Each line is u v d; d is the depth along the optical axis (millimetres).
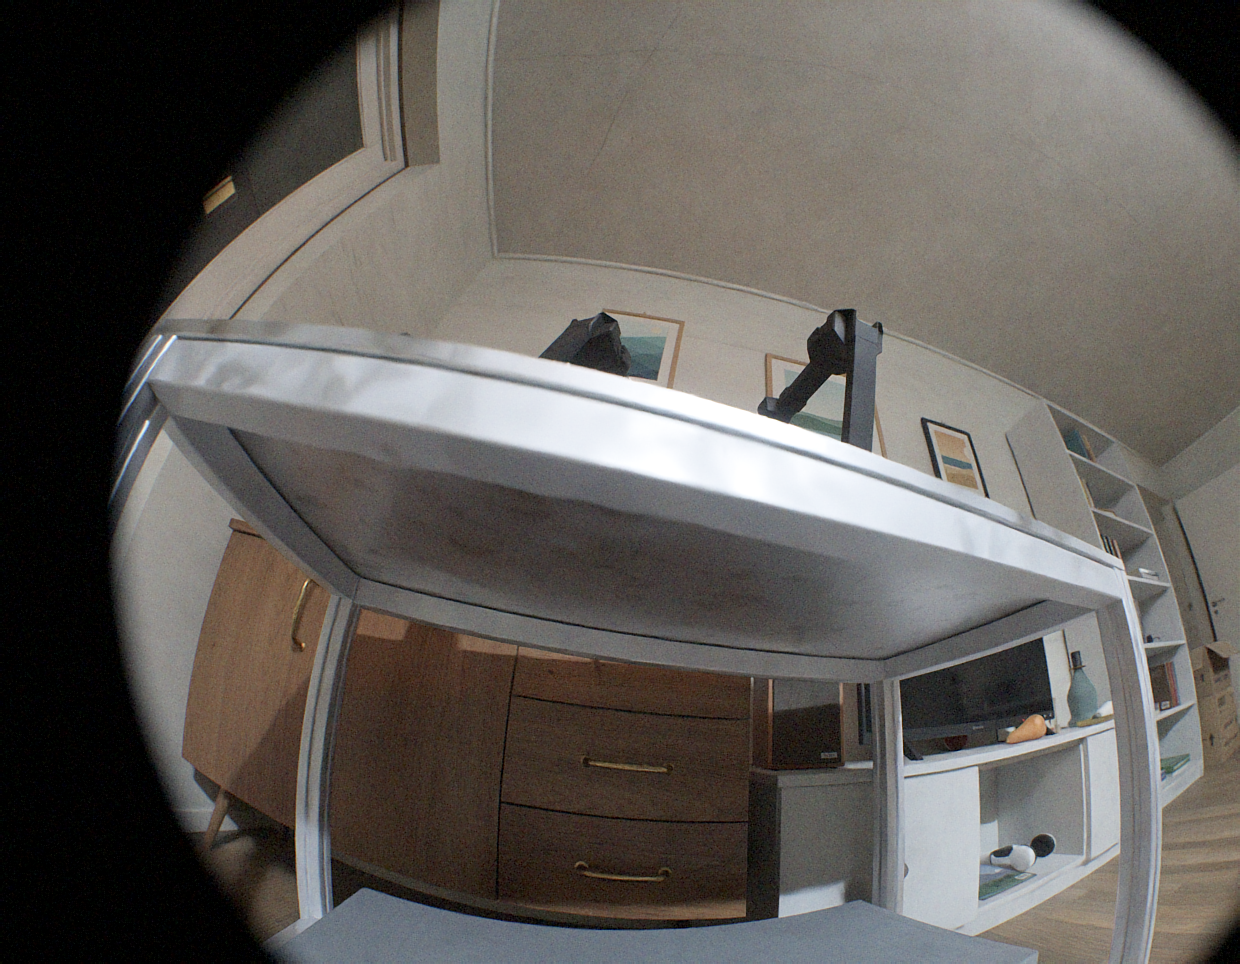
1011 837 972
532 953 260
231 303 439
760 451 216
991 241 1555
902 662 676
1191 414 2217
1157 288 1459
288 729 415
